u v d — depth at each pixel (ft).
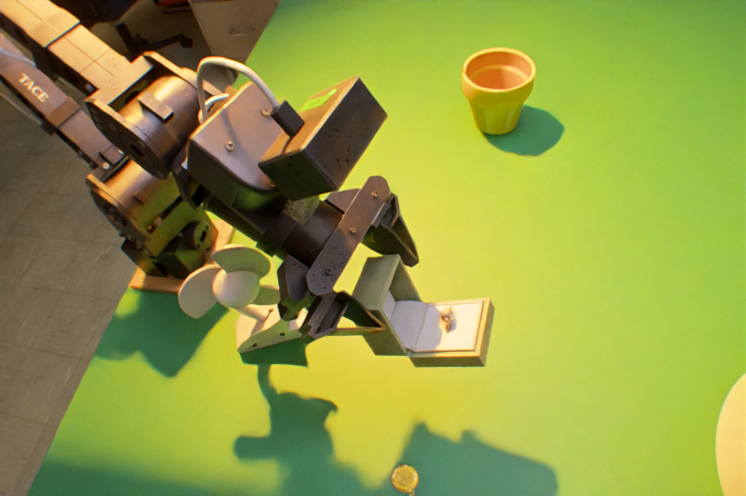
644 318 1.870
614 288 1.959
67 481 1.814
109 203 1.754
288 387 1.917
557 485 1.591
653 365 1.764
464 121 2.616
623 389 1.733
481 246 2.160
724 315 1.827
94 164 1.776
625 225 2.117
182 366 2.030
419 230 2.255
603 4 3.064
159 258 2.111
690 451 1.583
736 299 1.854
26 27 1.180
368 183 1.276
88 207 6.775
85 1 6.468
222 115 1.013
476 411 1.767
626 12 2.986
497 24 3.079
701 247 2.004
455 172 2.422
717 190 2.151
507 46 2.936
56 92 1.707
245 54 7.298
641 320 1.867
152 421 1.910
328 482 1.698
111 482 1.792
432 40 3.070
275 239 1.221
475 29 3.078
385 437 1.760
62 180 7.197
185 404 1.933
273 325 1.909
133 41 8.071
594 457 1.622
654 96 2.537
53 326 5.706
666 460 1.580
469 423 1.747
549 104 2.604
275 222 1.206
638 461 1.593
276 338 1.999
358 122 0.942
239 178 0.994
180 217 2.062
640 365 1.771
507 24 3.065
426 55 2.989
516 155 2.430
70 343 5.537
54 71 1.291
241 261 1.513
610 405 1.709
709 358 1.745
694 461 1.564
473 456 1.682
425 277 2.111
